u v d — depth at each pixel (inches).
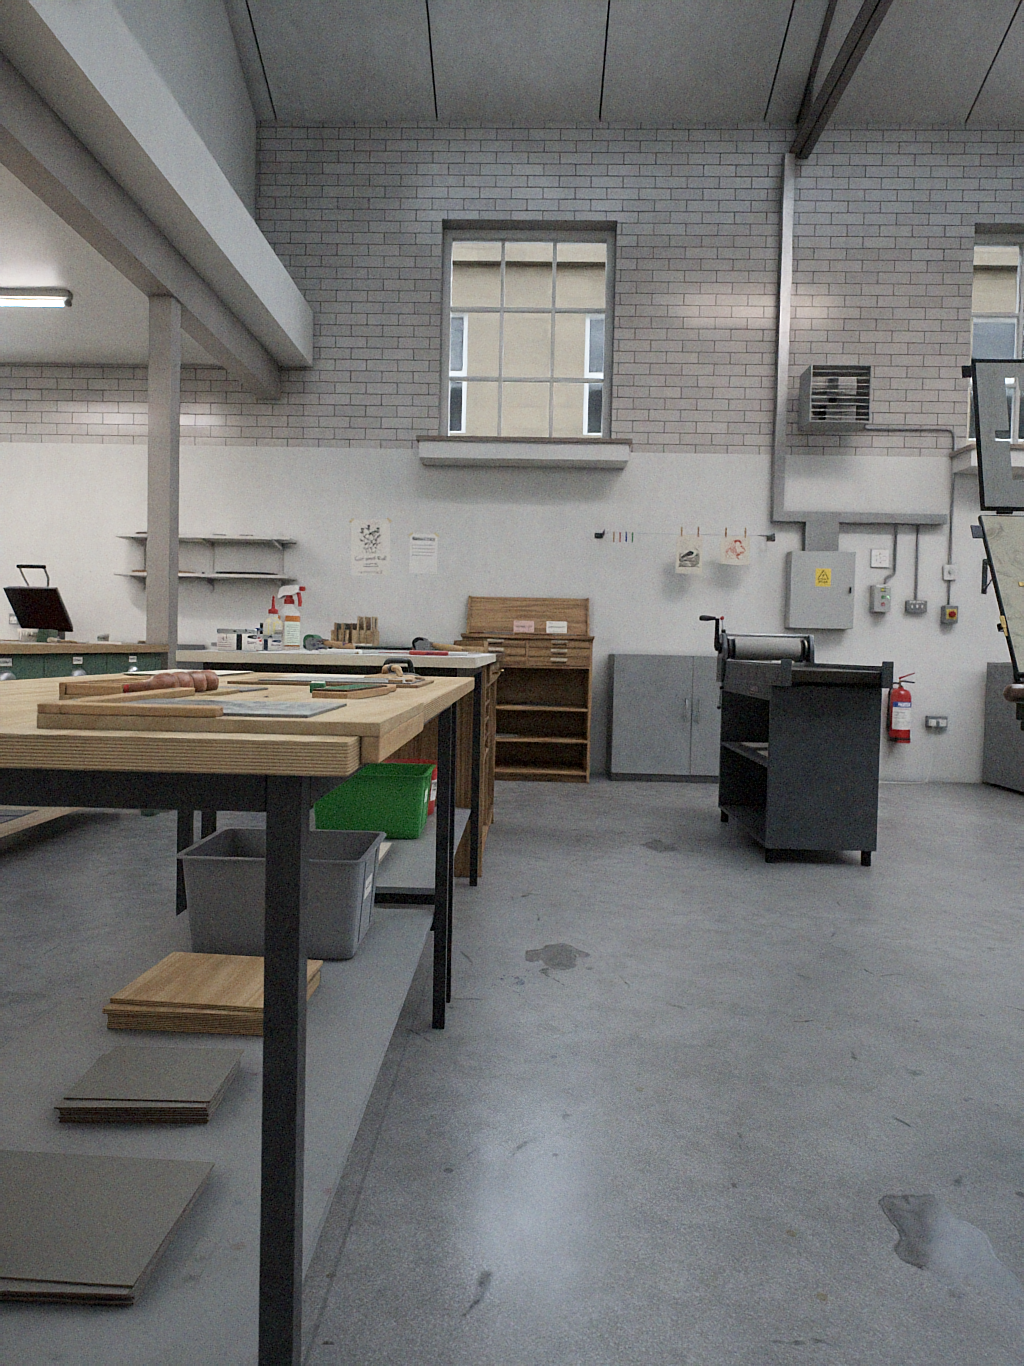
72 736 25.83
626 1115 66.00
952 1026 83.28
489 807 163.73
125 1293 31.97
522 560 248.47
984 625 245.20
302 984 28.39
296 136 246.69
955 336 243.01
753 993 90.21
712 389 245.43
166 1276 33.68
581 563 248.00
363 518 249.45
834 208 242.92
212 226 170.44
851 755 144.68
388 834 106.87
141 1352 30.08
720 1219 54.17
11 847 145.71
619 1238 52.21
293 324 228.11
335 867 66.73
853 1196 56.78
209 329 194.22
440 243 246.42
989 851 159.20
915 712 246.51
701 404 245.64
